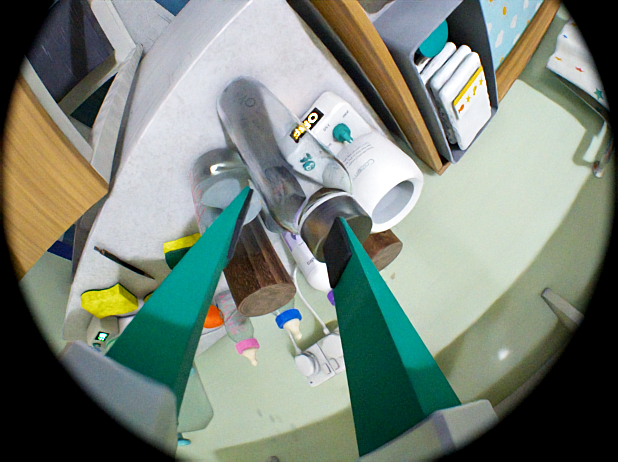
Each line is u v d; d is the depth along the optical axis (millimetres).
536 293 329
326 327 552
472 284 417
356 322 76
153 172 311
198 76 272
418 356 50
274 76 317
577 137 356
